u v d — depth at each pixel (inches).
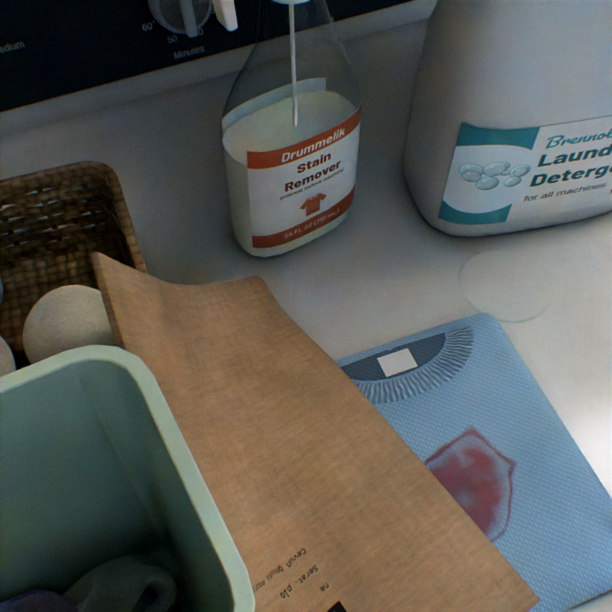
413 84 27.38
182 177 24.39
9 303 21.03
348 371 19.34
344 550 16.54
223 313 19.79
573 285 21.98
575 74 18.10
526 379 19.31
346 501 17.10
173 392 16.12
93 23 24.33
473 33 17.58
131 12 24.64
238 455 17.63
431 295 21.69
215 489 16.27
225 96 26.83
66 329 17.43
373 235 23.02
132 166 24.66
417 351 19.73
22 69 24.25
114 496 14.62
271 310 20.77
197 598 15.87
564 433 18.44
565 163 20.60
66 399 11.68
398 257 22.52
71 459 12.95
